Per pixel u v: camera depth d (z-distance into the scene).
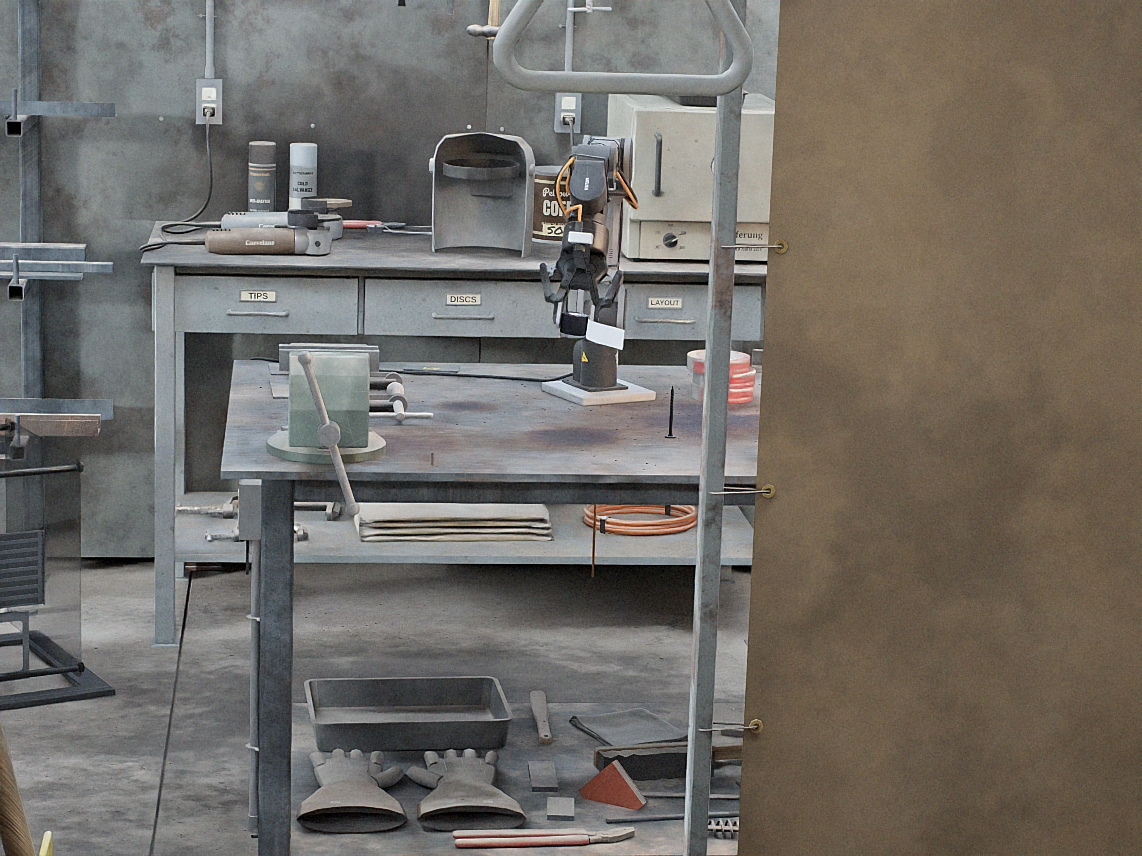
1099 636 2.992
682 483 4.059
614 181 4.230
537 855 4.166
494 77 6.460
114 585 6.504
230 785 5.126
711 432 2.885
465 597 6.505
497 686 4.825
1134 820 3.045
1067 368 2.922
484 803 4.262
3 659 5.876
